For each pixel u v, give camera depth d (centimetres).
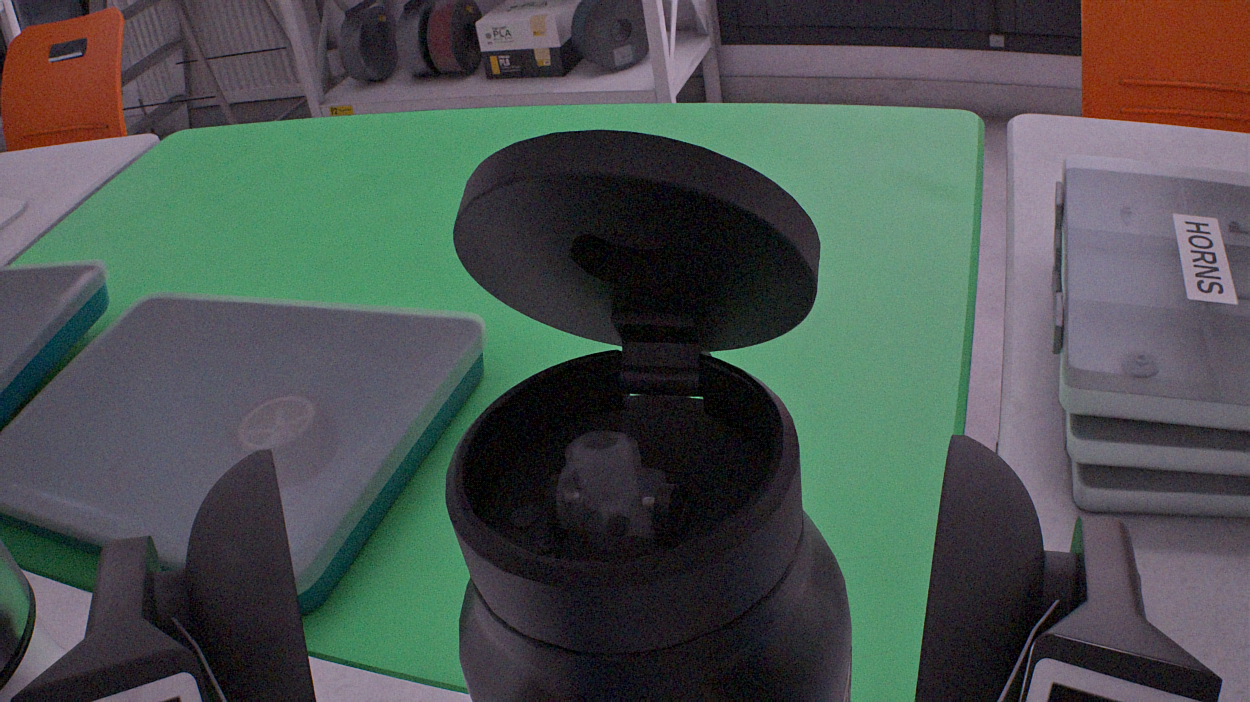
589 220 16.7
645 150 15.4
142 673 8.7
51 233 97.3
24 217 103.3
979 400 168.8
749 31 263.7
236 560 10.6
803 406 57.6
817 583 18.7
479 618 18.7
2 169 120.7
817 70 264.9
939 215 72.0
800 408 57.5
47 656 15.9
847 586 46.9
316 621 49.7
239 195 94.3
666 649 16.6
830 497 51.7
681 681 16.9
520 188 16.1
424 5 255.6
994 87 250.5
